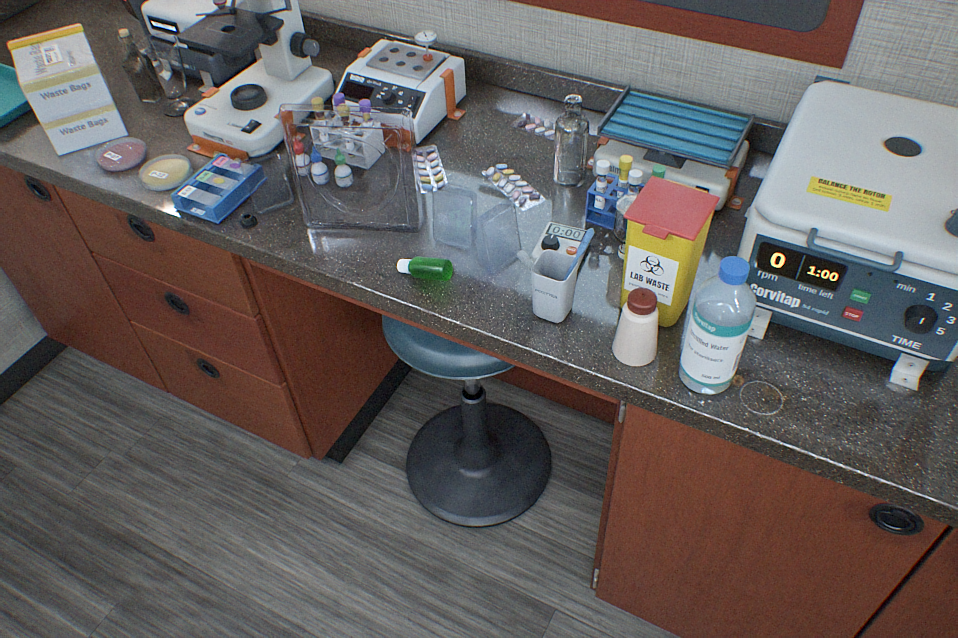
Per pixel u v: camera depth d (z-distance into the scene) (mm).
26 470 2066
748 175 1352
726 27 1287
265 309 1525
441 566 1840
